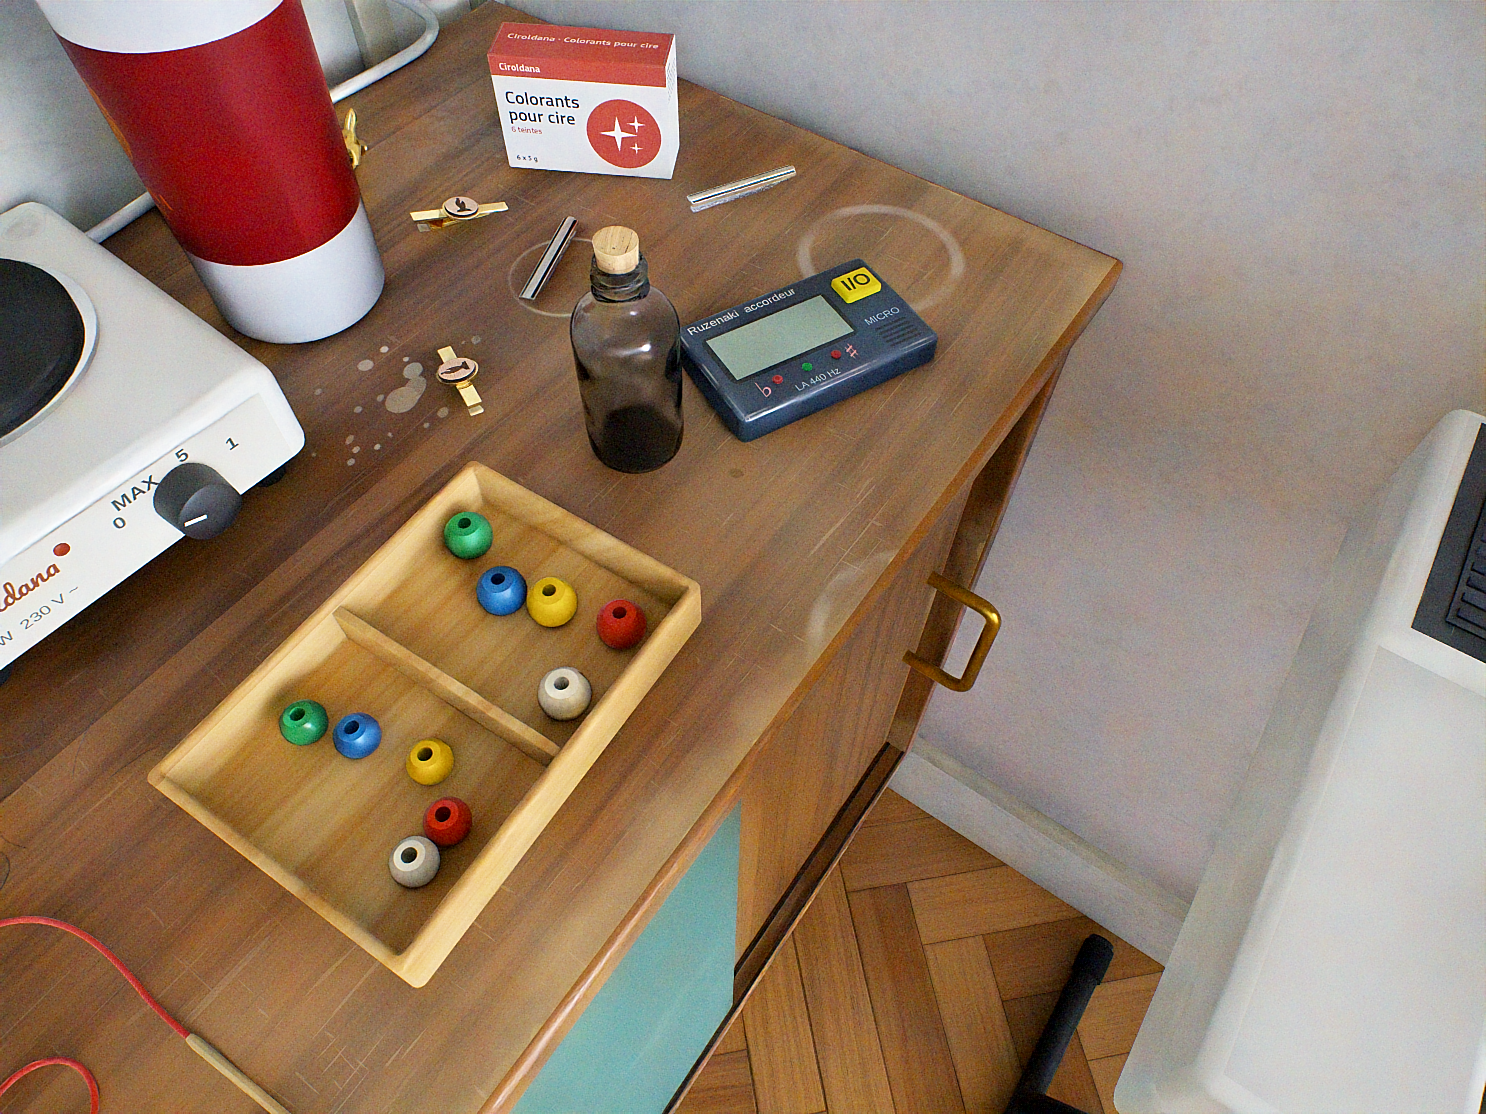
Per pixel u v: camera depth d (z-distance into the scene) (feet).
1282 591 1.926
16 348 1.113
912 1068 3.075
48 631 1.088
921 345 1.375
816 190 1.651
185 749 0.996
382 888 0.982
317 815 1.023
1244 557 1.924
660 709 1.110
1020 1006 3.180
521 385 1.390
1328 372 1.563
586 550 1.192
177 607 1.178
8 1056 0.905
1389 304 1.437
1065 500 2.109
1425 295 1.399
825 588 1.204
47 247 1.256
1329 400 1.595
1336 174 1.360
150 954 0.957
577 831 1.030
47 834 1.022
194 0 1.030
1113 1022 3.156
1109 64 1.439
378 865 0.995
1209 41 1.341
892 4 1.574
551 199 1.628
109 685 1.119
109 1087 0.892
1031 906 3.358
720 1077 3.054
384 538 1.238
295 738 1.039
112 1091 0.890
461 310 1.475
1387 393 1.530
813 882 2.852
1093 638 2.375
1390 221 1.361
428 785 1.030
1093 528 2.117
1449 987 0.790
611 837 1.027
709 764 1.074
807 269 1.538
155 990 0.939
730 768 1.072
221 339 1.172
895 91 1.678
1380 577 1.026
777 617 1.180
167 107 1.104
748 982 2.697
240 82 1.113
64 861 1.006
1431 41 1.197
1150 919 3.089
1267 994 0.786
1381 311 1.450
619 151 1.625
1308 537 1.802
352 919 0.962
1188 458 1.841
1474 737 0.913
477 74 1.837
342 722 1.038
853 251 1.563
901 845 3.471
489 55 1.512
